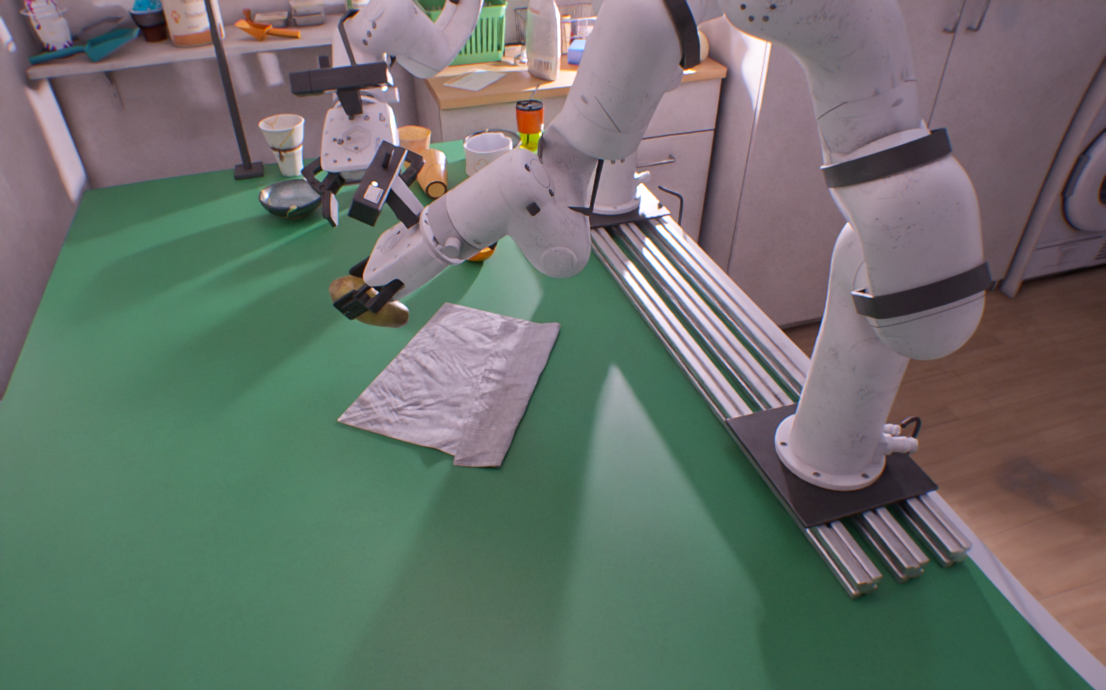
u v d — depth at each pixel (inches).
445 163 60.28
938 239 22.57
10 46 66.89
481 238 31.91
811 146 81.13
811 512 31.94
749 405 39.57
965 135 86.89
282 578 31.20
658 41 24.37
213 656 28.32
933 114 83.55
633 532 32.94
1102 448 81.41
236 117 60.40
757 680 27.43
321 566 31.67
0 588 30.66
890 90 22.77
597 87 26.23
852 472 33.08
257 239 54.47
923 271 23.29
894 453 34.67
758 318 43.89
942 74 80.77
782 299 93.96
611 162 52.21
